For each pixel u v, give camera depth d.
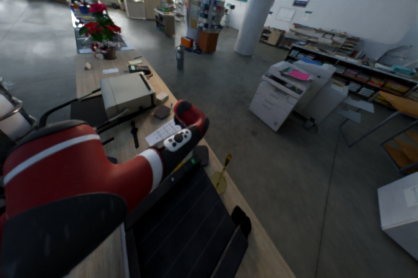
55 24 4.618
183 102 0.619
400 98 2.161
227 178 0.829
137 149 0.882
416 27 6.093
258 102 2.395
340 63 4.468
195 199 0.590
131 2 6.730
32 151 0.238
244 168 1.739
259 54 5.891
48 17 5.018
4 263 0.186
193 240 0.508
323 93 2.394
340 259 1.326
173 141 0.389
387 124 3.132
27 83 2.381
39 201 0.210
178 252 0.485
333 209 1.607
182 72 3.440
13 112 0.988
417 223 1.339
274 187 1.643
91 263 0.559
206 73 3.613
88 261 0.562
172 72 3.357
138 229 0.509
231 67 4.229
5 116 0.959
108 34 1.544
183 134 0.430
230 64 4.418
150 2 7.228
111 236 0.609
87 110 1.073
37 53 3.122
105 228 0.228
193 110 0.602
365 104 2.292
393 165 2.267
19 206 0.209
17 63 2.756
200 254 0.489
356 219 1.586
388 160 2.326
